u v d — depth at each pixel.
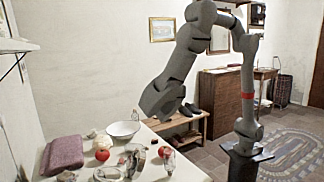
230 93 2.291
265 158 0.684
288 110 3.116
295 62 3.279
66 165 0.632
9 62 0.952
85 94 1.694
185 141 2.116
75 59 1.579
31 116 1.245
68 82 1.591
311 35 2.961
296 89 3.356
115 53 1.754
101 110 1.810
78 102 1.676
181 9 2.013
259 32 2.765
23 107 1.070
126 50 1.804
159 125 1.890
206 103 2.312
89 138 0.865
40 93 1.489
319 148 1.974
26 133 1.009
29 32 1.348
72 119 1.680
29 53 1.381
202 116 2.065
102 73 1.734
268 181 1.577
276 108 3.248
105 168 0.660
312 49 2.976
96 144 0.746
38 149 0.794
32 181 0.593
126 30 1.756
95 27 1.602
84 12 1.524
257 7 2.493
